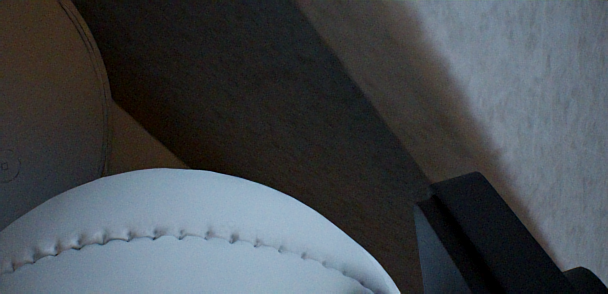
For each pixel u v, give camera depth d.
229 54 0.286
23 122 0.184
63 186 0.195
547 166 0.193
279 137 0.341
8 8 0.177
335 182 0.358
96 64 0.198
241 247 0.069
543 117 0.188
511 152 0.176
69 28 0.190
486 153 0.170
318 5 0.145
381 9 0.137
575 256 0.219
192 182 0.078
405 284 0.466
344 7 0.141
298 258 0.071
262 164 0.390
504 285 0.056
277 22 0.245
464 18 0.151
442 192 0.069
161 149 0.368
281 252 0.072
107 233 0.069
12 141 0.182
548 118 0.190
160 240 0.068
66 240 0.070
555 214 0.202
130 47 0.332
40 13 0.183
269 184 0.416
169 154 0.372
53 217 0.074
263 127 0.340
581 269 0.068
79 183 0.198
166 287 0.063
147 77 0.357
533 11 0.176
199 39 0.288
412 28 0.140
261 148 0.367
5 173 0.182
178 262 0.065
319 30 0.154
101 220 0.071
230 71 0.301
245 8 0.247
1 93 0.178
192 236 0.070
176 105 0.373
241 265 0.067
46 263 0.068
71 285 0.064
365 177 0.332
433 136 0.171
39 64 0.185
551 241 0.203
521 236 0.061
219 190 0.077
